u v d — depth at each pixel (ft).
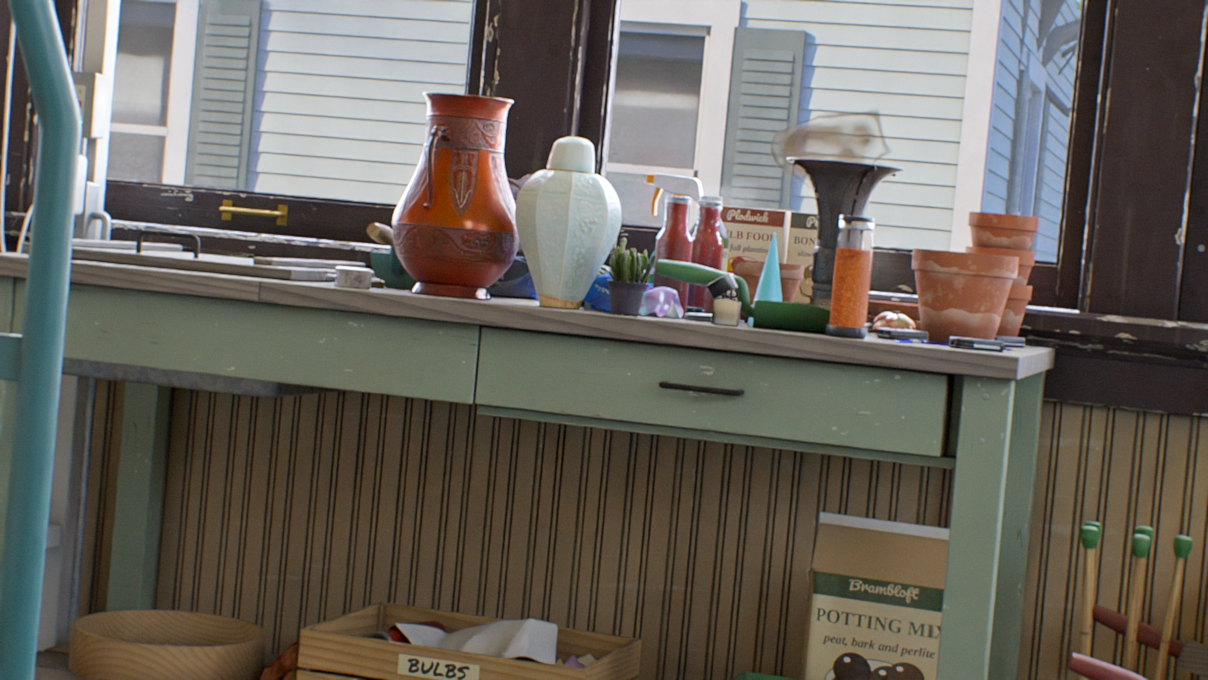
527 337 10.285
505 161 12.332
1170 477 11.339
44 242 4.337
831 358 9.783
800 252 11.439
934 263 10.393
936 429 9.754
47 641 12.738
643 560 12.130
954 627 9.724
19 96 13.186
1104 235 11.419
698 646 12.045
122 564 12.692
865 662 10.949
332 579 12.647
